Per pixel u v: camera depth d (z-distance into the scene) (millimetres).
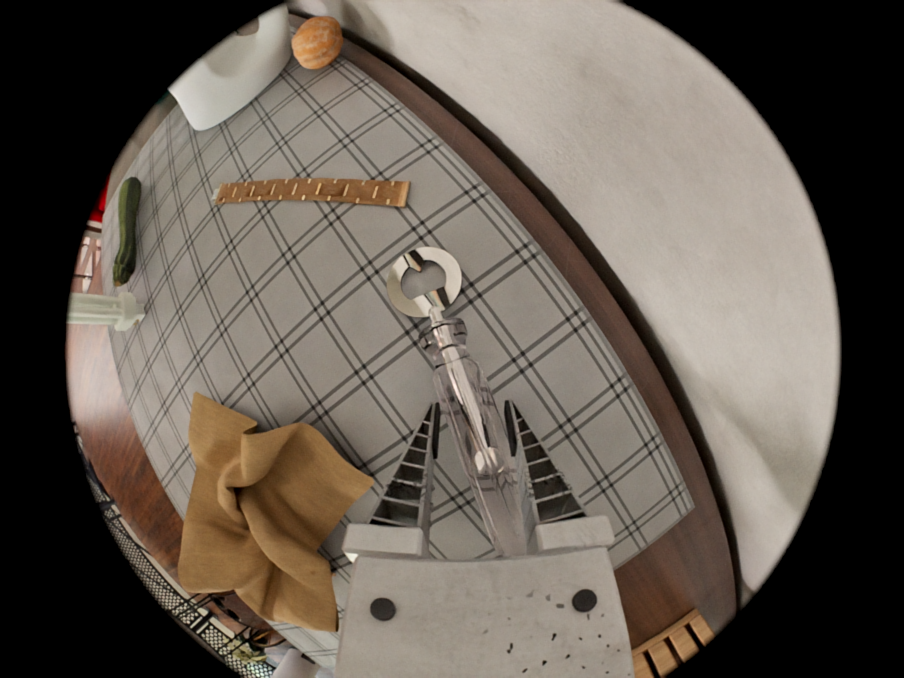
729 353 111
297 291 190
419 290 184
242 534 186
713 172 65
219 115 184
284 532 174
